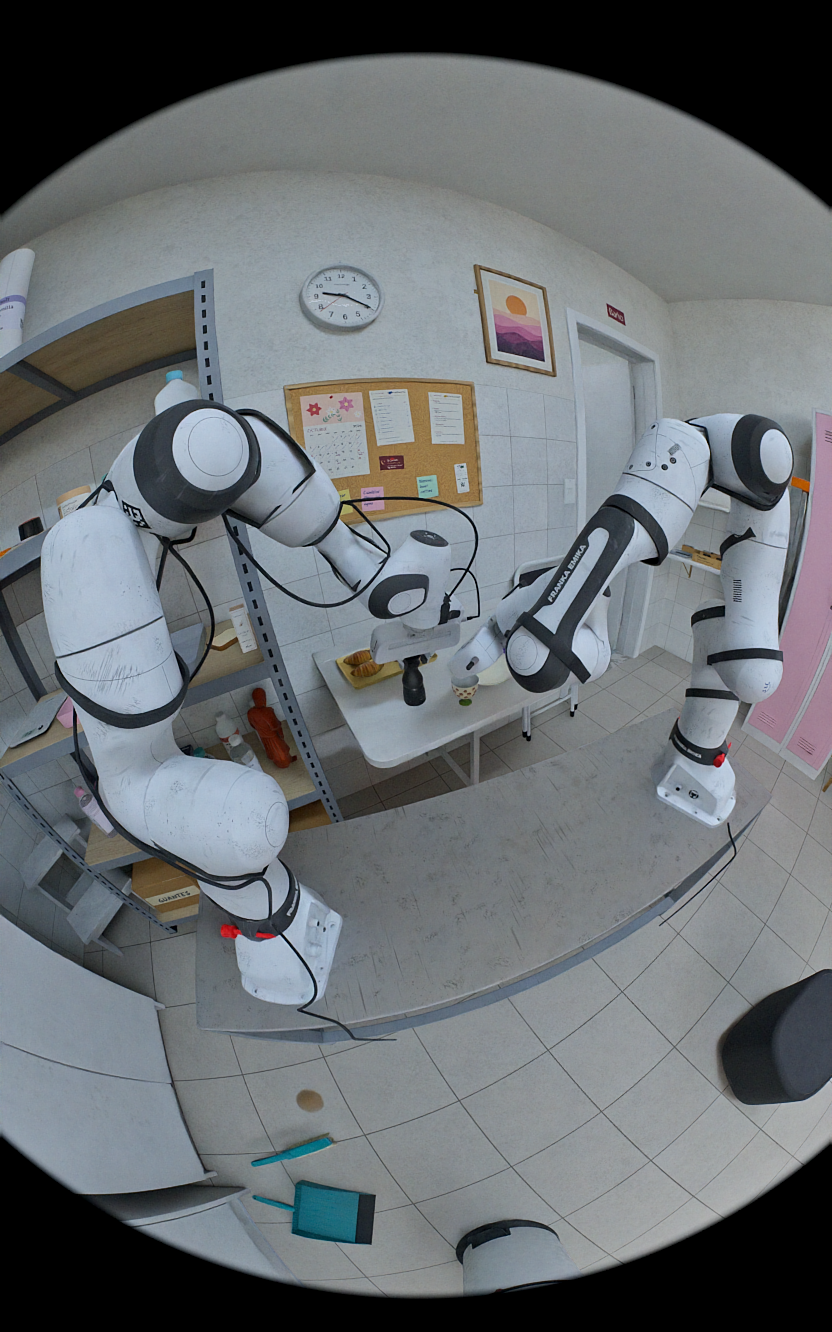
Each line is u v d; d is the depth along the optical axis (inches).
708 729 19.90
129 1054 13.77
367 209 17.61
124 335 13.29
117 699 8.14
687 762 21.91
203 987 14.12
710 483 12.40
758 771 49.46
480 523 49.30
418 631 28.33
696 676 20.82
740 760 53.14
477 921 18.59
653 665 85.85
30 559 14.55
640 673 83.48
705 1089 10.95
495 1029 27.06
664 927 32.96
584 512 57.05
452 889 20.74
